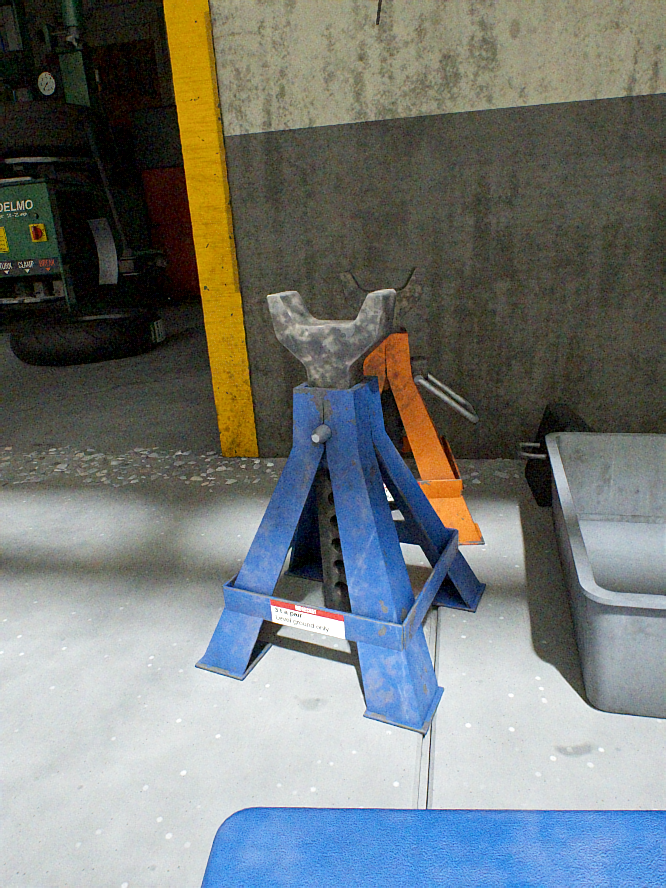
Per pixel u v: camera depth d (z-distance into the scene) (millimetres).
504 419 843
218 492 815
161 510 772
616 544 611
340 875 284
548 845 291
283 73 748
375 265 806
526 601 538
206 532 705
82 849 340
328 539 485
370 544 427
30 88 2917
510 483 781
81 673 483
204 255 839
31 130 2365
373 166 765
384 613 421
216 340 878
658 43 666
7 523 763
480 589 555
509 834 298
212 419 1149
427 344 828
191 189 812
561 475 548
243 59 751
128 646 513
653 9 657
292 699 442
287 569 610
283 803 361
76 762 399
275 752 397
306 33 728
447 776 371
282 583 592
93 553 674
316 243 810
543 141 720
